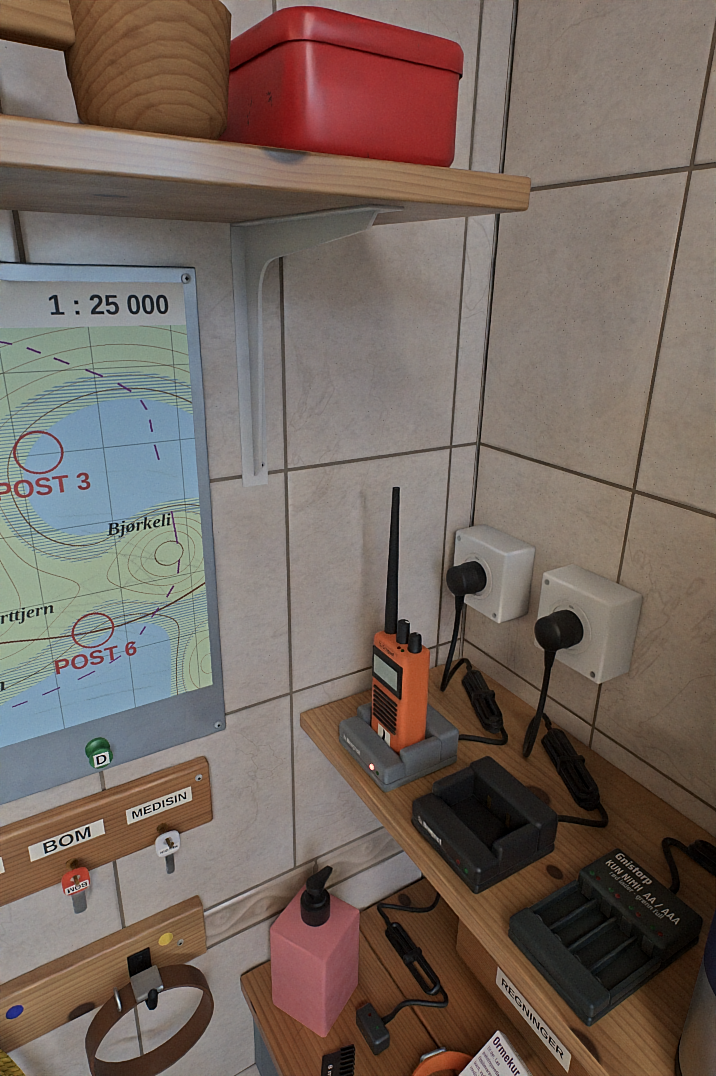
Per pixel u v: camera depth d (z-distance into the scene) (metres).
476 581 0.732
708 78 0.498
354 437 0.688
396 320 0.670
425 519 0.774
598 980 0.454
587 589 0.628
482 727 0.740
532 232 0.658
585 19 0.571
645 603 0.621
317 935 0.756
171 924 0.743
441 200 0.383
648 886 0.515
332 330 0.637
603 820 0.607
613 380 0.608
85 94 0.312
